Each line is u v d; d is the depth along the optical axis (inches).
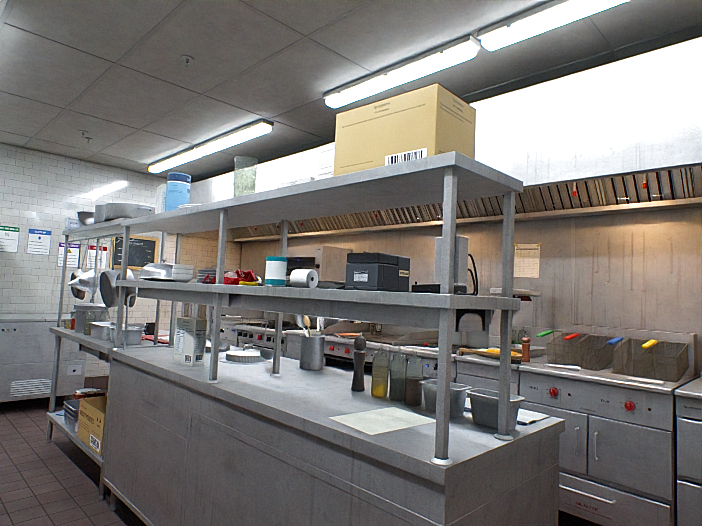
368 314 58.00
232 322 210.72
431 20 94.93
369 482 50.65
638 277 130.00
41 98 146.70
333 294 56.50
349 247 212.77
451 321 46.10
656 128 90.12
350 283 63.74
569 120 101.96
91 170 221.73
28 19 102.22
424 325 51.87
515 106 111.25
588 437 104.15
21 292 201.71
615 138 95.11
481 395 58.68
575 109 101.25
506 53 106.24
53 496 111.64
